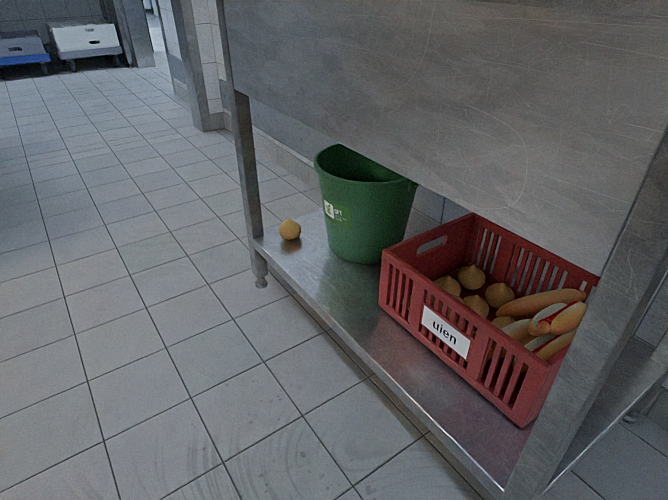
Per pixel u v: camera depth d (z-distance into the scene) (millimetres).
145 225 1728
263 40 842
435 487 882
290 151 2082
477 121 495
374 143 663
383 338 952
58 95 3301
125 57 4381
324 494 870
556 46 397
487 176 508
